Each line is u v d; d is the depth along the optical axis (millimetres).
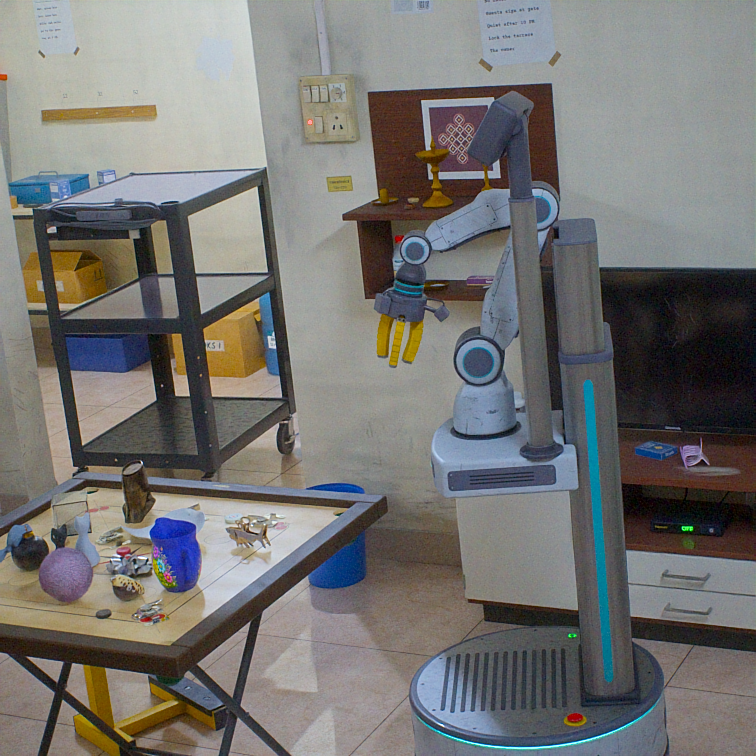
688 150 4376
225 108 7403
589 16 4394
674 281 4271
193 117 7493
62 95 7787
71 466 6401
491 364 3499
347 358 5042
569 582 4449
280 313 6140
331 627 4735
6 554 3543
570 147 4523
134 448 5881
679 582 4301
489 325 3495
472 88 4591
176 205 5453
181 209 5471
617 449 3464
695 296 4257
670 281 4276
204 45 7358
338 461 5165
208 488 3880
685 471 4254
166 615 3245
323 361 5085
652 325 4333
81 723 4233
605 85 4428
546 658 3841
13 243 5678
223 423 6059
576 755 3497
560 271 3370
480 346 3495
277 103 4898
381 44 4691
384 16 4662
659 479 4230
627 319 4360
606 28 4382
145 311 5770
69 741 4235
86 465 5897
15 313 5701
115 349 7629
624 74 4396
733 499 4536
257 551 3519
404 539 5125
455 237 3463
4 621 3299
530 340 3327
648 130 4410
